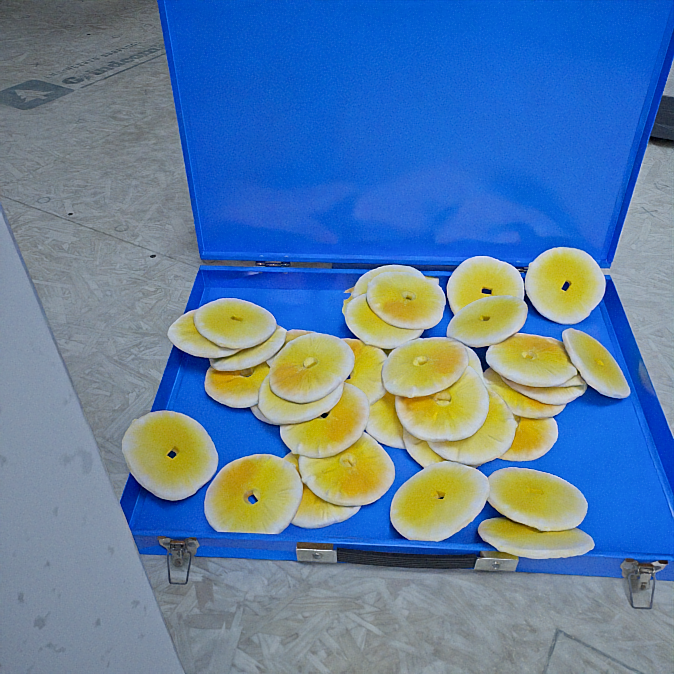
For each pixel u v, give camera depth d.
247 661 0.445
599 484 0.543
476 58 0.586
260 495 0.523
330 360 0.573
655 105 0.592
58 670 0.194
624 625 0.462
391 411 0.579
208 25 0.582
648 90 0.594
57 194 0.947
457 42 0.579
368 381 0.586
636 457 0.561
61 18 1.622
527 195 0.662
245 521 0.510
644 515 0.522
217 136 0.643
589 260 0.677
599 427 0.584
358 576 0.490
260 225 0.700
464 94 0.605
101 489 0.183
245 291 0.725
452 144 0.634
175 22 0.583
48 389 0.154
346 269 0.701
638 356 0.609
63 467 0.167
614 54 0.579
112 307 0.744
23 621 0.174
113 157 1.038
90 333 0.709
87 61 1.384
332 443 0.536
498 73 0.593
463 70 0.593
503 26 0.569
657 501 0.531
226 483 0.534
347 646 0.452
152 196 0.941
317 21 0.575
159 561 0.502
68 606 0.188
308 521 0.515
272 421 0.559
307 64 0.597
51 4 1.717
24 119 1.153
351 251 0.713
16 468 0.153
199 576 0.492
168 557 0.487
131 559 0.207
